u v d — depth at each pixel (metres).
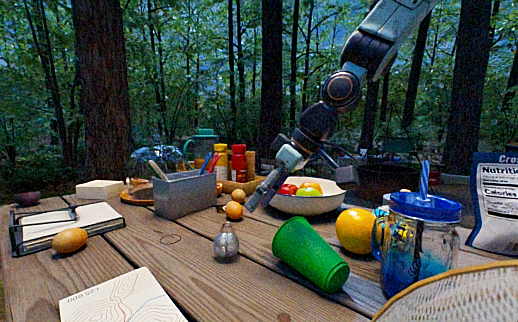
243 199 0.691
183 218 0.581
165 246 0.437
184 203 0.590
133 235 0.483
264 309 0.281
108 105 2.885
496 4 16.955
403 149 4.690
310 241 0.331
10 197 3.240
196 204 0.623
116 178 3.037
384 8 0.251
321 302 0.293
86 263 0.380
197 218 0.581
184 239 0.466
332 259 0.303
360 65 0.272
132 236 0.478
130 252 0.414
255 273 0.354
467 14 4.806
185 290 0.315
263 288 0.319
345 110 0.298
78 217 0.501
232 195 0.695
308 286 0.329
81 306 0.281
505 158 0.408
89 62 2.768
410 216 0.264
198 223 0.549
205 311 0.278
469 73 4.847
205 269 0.364
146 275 0.339
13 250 0.412
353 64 0.275
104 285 0.318
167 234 0.488
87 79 2.792
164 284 0.327
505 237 0.404
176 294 0.307
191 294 0.307
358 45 0.265
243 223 0.551
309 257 0.315
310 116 0.301
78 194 0.744
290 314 0.274
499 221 0.406
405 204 0.268
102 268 0.366
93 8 2.679
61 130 4.324
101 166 2.944
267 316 0.271
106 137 2.919
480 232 0.429
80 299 0.292
